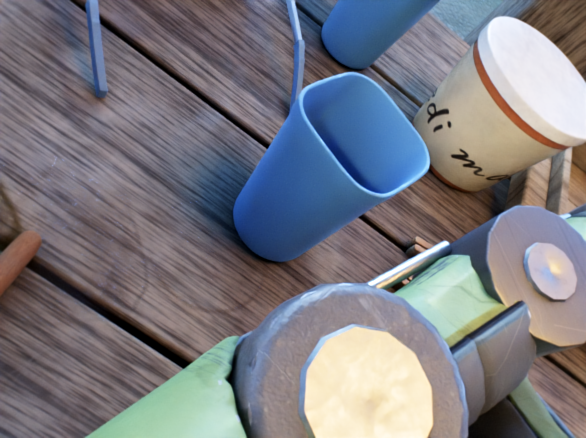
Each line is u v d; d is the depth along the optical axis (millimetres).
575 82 435
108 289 271
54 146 293
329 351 52
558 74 425
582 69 665
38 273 268
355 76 289
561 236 74
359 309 55
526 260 69
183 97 356
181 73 366
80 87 320
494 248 69
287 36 444
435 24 586
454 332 63
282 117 395
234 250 320
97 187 295
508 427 68
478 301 66
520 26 433
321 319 54
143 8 376
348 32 436
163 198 312
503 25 416
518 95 375
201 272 302
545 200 459
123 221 293
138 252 289
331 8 497
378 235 387
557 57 441
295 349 51
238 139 363
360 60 452
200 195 326
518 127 389
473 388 60
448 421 54
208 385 51
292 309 53
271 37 433
